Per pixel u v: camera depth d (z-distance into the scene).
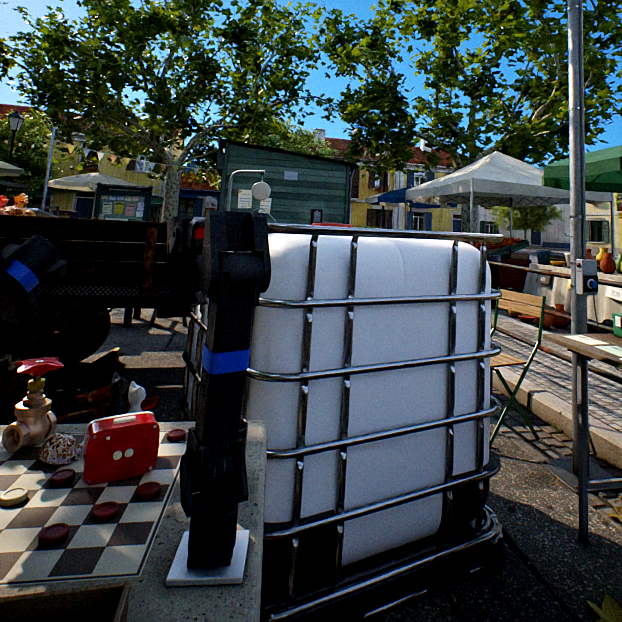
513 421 2.961
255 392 1.403
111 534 0.652
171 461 0.856
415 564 1.488
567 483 2.235
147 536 0.652
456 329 1.698
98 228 2.541
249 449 0.916
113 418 0.827
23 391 2.501
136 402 0.923
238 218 0.683
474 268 1.775
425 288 1.647
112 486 0.767
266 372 1.355
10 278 0.769
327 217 9.089
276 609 1.295
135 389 0.926
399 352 1.570
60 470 0.788
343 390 1.442
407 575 1.467
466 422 1.682
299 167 9.067
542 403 3.051
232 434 0.633
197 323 2.003
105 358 3.688
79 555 0.609
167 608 0.534
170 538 0.650
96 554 0.612
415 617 1.425
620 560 1.724
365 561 1.520
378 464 1.492
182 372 3.585
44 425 0.899
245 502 0.743
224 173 8.698
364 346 1.506
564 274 3.034
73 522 0.673
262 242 0.671
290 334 1.398
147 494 0.736
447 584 1.555
